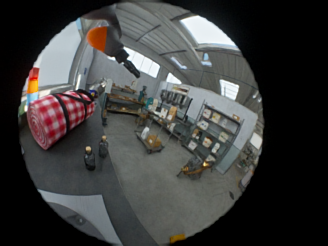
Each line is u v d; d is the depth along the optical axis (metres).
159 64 3.781
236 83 1.690
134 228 0.090
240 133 1.195
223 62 1.350
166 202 0.780
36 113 0.107
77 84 1.412
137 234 0.072
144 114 3.266
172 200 0.816
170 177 1.272
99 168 0.247
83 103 0.353
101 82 1.780
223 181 1.165
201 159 1.143
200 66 2.462
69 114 0.250
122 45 0.254
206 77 3.113
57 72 0.544
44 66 0.249
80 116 0.338
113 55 0.276
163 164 1.578
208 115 1.978
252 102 1.302
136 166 1.341
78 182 0.160
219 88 3.398
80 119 0.347
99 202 0.131
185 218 0.493
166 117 1.853
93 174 0.214
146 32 1.789
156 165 1.502
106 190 0.182
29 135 0.133
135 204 0.695
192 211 0.588
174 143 2.675
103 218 0.092
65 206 0.065
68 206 0.072
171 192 0.959
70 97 0.263
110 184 0.208
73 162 0.212
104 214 0.104
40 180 0.069
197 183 1.171
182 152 2.255
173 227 0.385
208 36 0.903
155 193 0.914
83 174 0.195
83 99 0.352
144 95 3.934
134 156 1.568
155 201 0.784
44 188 0.063
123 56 0.284
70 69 0.919
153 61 3.590
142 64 3.459
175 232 0.303
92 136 0.392
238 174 1.389
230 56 0.855
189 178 1.300
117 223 0.095
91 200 0.126
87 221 0.062
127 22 1.291
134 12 0.791
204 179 1.286
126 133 2.299
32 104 0.095
